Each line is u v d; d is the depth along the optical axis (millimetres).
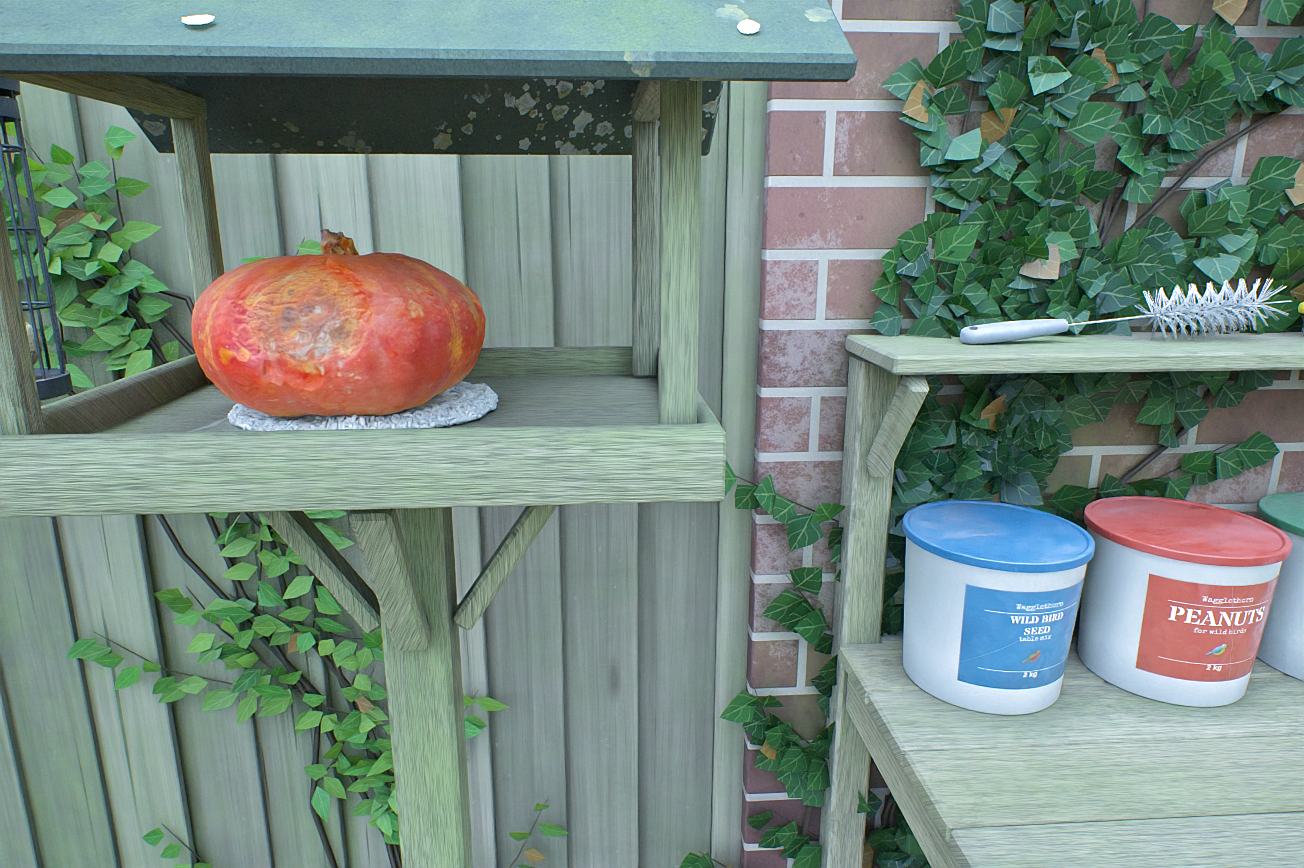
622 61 334
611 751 1067
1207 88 841
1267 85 848
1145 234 877
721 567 1000
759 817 1032
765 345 909
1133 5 810
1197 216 876
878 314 891
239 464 427
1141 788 708
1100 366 778
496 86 655
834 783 1000
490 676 1035
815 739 1007
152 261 885
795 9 368
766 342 908
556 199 900
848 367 921
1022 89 835
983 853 635
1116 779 719
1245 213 880
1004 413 924
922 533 837
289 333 474
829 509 935
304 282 483
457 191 880
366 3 355
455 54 330
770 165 863
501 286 914
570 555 1002
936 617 821
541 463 438
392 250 900
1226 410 964
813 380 922
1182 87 845
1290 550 804
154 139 697
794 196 871
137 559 955
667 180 420
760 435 935
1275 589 886
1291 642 874
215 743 1033
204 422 552
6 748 1011
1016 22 815
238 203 874
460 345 539
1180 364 783
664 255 431
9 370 423
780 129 853
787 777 1022
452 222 889
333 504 436
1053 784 713
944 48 844
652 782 1091
